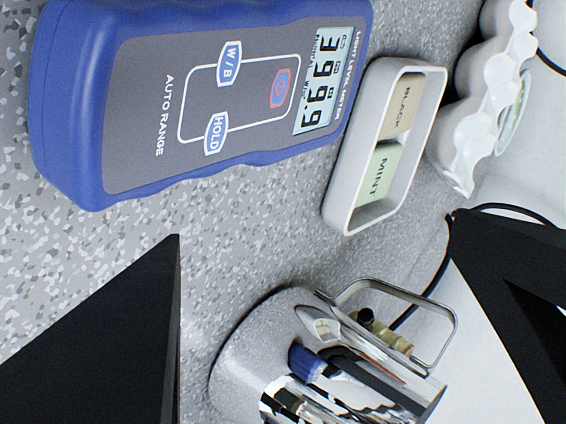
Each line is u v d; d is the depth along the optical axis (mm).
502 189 642
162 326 61
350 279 417
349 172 297
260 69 163
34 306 185
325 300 343
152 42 128
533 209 618
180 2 138
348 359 280
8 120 147
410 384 270
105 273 206
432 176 462
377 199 349
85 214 185
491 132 435
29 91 137
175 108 144
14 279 173
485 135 401
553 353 80
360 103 286
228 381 296
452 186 426
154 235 218
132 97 131
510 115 558
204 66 145
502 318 93
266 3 158
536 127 592
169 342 60
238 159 175
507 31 355
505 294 92
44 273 183
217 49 145
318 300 320
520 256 87
